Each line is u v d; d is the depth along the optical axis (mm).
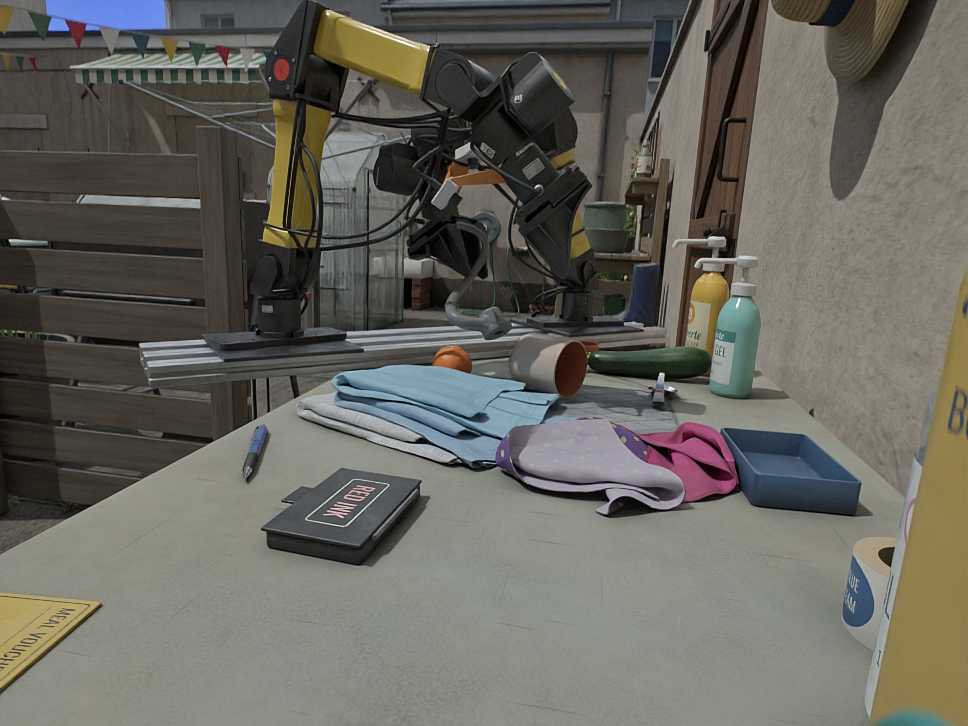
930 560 112
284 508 474
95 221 1705
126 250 1888
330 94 846
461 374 823
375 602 361
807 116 1057
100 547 407
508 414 690
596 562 416
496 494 516
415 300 7118
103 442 1852
